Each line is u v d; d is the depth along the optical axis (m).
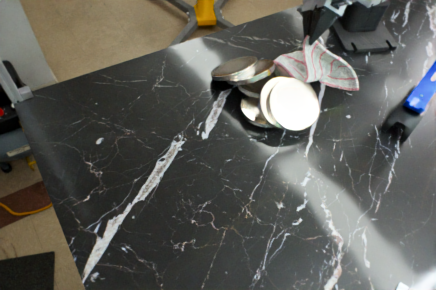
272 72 0.690
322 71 0.733
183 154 0.636
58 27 2.271
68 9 2.380
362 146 0.661
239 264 0.530
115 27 2.293
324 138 0.669
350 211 0.586
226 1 2.373
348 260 0.540
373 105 0.720
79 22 2.307
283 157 0.641
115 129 0.662
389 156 0.651
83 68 2.073
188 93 0.720
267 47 0.808
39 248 1.473
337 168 0.632
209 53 0.790
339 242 0.555
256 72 0.673
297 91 0.653
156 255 0.533
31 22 2.289
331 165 0.635
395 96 0.737
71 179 0.599
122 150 0.636
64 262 1.445
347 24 0.825
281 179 0.615
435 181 0.624
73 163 0.617
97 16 2.349
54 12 2.356
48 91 0.708
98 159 0.624
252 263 0.531
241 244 0.547
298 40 0.826
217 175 0.615
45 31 2.245
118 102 0.699
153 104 0.700
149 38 2.245
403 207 0.593
